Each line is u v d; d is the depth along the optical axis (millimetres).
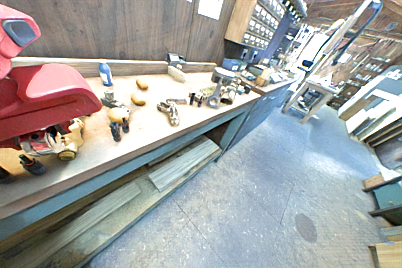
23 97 150
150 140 376
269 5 939
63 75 172
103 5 500
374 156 2691
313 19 4830
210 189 1234
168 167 992
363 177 2023
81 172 268
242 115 1044
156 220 948
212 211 1092
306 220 1245
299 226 1183
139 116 443
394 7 3479
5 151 260
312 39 5075
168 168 986
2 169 209
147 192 857
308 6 4458
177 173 974
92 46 550
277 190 1423
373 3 2448
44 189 234
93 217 682
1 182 215
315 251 1061
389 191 1522
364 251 1162
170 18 695
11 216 239
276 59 5510
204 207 1099
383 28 4020
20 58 411
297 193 1461
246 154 1736
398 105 2868
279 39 1888
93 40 541
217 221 1044
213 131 1552
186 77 854
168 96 600
